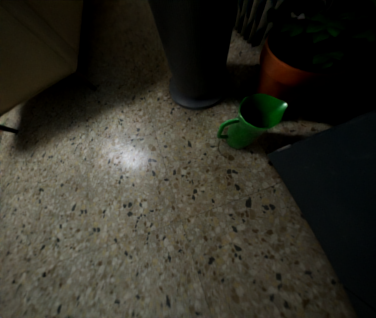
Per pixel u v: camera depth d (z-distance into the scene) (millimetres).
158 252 364
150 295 333
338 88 354
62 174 527
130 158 483
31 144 637
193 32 248
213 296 307
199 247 348
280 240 317
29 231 472
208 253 339
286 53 283
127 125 539
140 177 450
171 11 219
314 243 300
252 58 523
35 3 385
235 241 336
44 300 378
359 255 174
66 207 472
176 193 408
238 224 348
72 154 551
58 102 703
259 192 362
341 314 245
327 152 175
